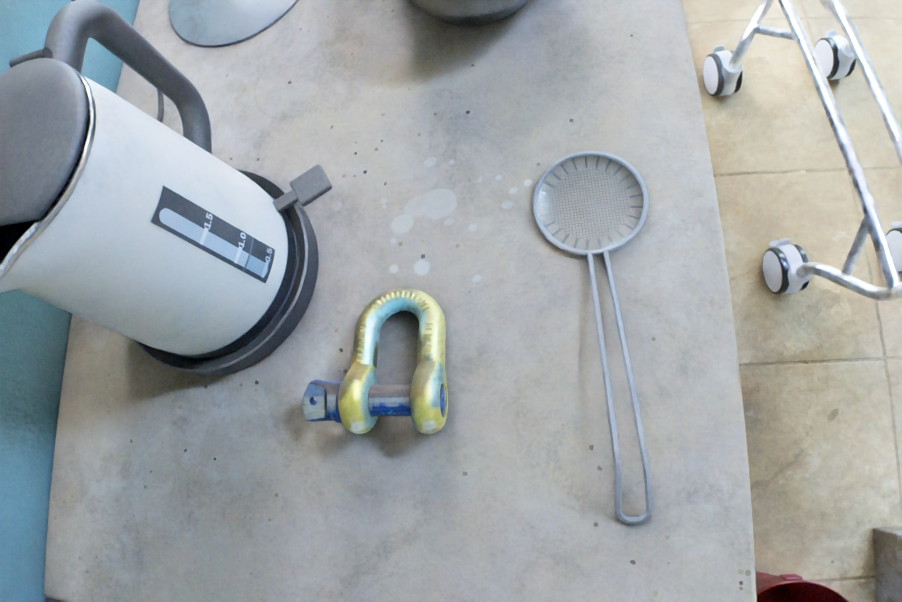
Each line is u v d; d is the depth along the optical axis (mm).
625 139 419
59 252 258
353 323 426
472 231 425
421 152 450
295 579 387
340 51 493
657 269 390
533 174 426
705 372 367
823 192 1198
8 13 408
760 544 1057
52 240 250
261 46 514
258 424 421
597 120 427
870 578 996
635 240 398
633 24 442
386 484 391
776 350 1141
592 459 368
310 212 457
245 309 386
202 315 360
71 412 458
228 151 490
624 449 366
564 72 443
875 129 1206
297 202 455
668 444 361
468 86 457
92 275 281
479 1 414
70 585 420
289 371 427
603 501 361
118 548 419
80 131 243
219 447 423
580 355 386
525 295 404
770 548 1051
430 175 444
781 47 1301
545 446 376
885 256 887
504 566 363
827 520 1040
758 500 1078
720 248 385
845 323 1123
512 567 362
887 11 1268
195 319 359
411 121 460
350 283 434
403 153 454
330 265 442
